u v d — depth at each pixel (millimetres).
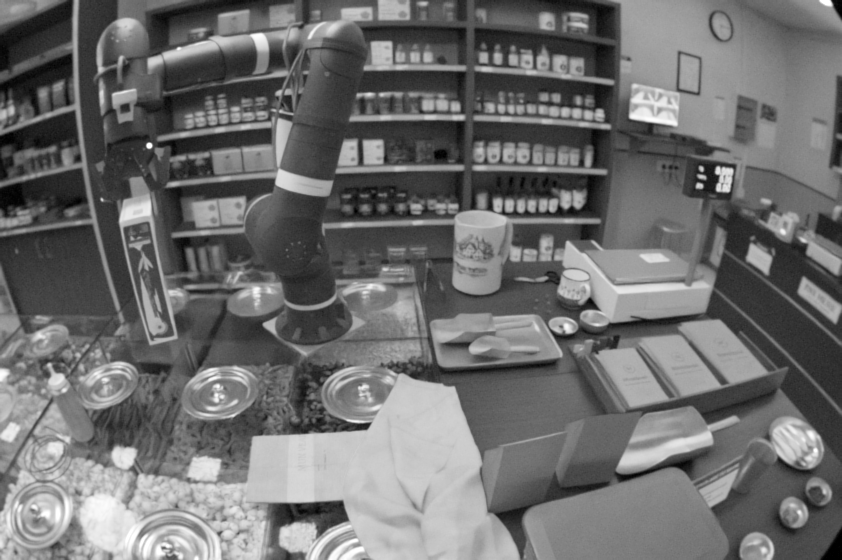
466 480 656
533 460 599
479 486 661
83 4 1630
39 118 1839
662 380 871
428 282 1414
